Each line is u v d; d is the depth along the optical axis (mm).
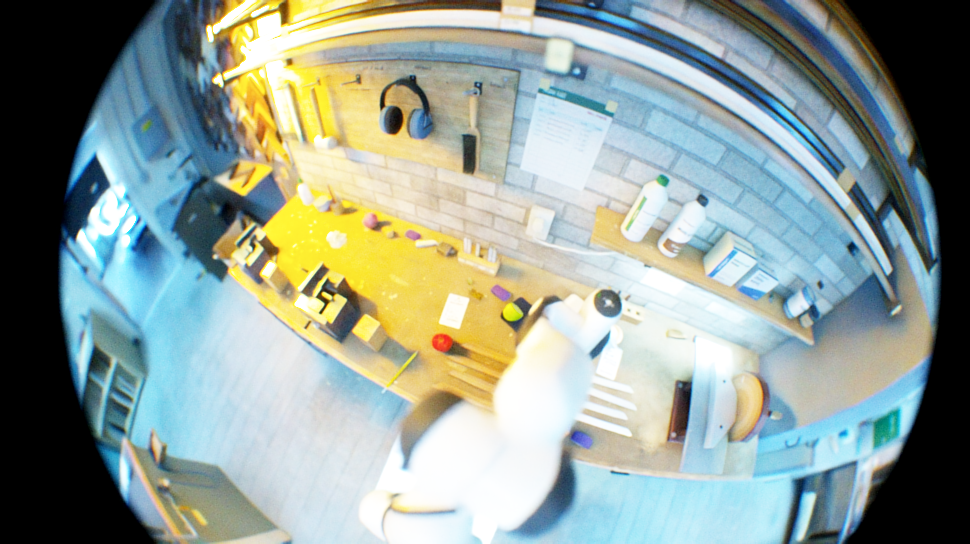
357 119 783
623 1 323
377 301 928
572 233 894
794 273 574
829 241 417
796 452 652
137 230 1494
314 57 611
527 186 815
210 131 1090
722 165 504
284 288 900
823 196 209
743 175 488
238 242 841
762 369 888
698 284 643
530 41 274
